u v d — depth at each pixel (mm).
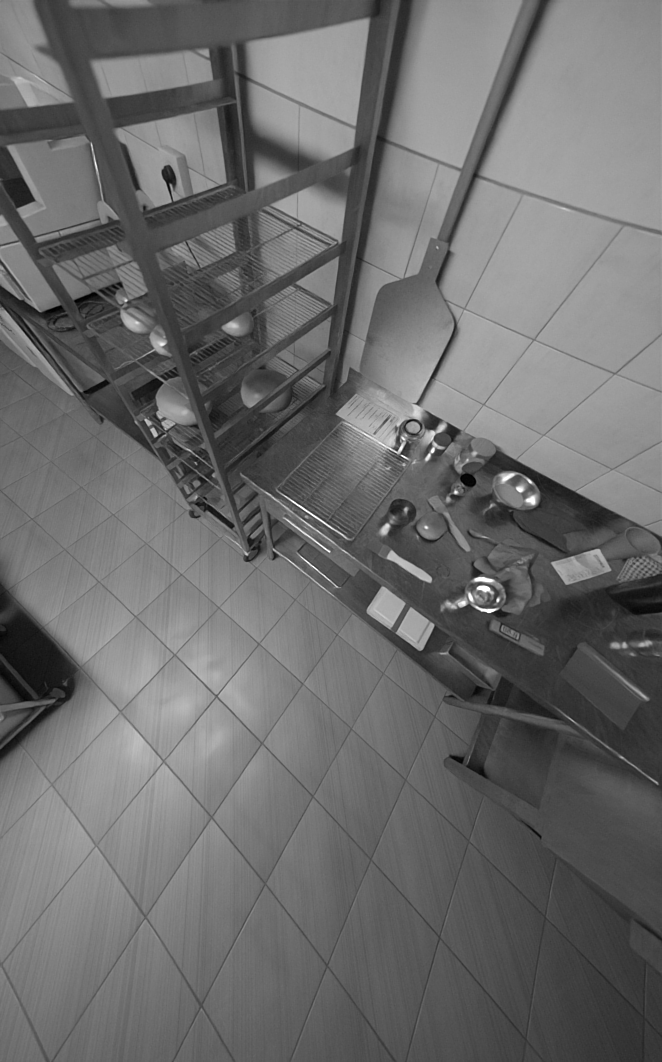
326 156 794
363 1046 1058
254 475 960
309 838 1236
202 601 1604
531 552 854
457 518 946
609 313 674
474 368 900
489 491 1003
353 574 999
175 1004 1061
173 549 1721
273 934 1129
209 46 417
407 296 839
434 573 856
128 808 1238
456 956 1148
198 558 1710
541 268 688
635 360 699
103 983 1071
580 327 713
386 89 669
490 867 1249
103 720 1353
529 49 552
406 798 1313
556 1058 1090
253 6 433
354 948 1132
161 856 1188
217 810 1251
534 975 1151
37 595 1562
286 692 1446
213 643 1517
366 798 1301
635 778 741
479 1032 1091
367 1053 1054
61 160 1040
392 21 571
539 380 825
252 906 1153
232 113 814
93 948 1096
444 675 1350
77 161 1066
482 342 844
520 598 799
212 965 1094
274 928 1135
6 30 1176
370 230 833
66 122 627
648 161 550
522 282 719
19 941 1098
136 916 1127
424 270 777
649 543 849
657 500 860
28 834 1196
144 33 371
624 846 690
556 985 1148
